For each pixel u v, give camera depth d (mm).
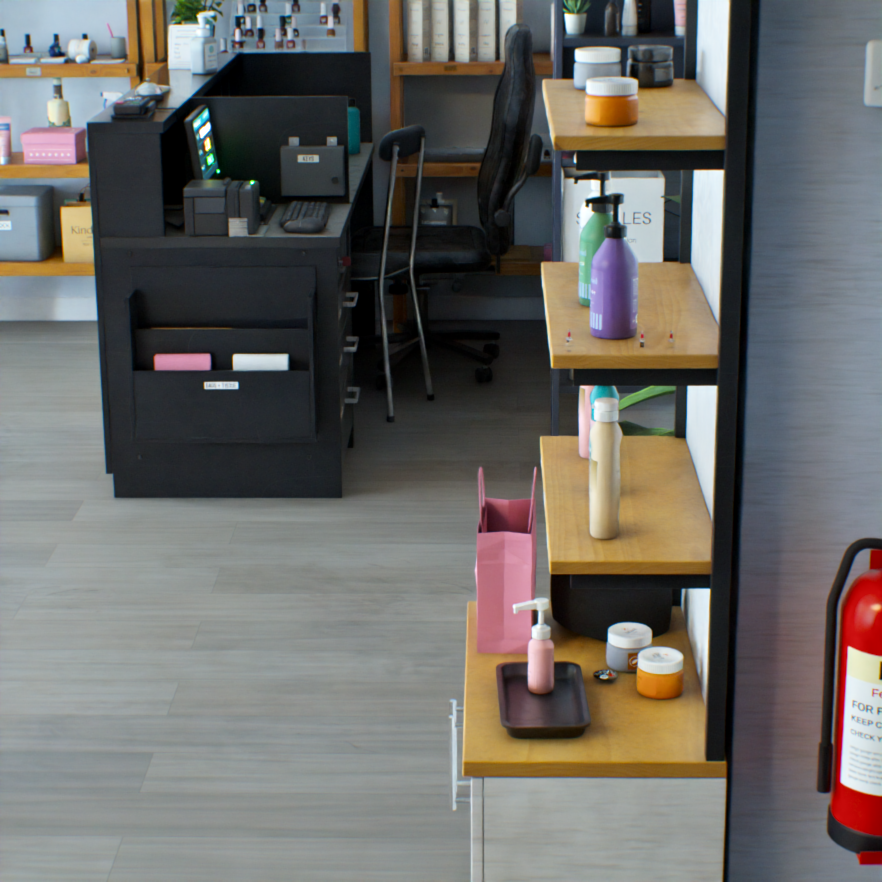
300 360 5556
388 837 3818
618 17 5614
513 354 7267
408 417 6509
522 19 7149
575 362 2722
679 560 2801
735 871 2986
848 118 2668
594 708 3048
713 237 2941
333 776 4064
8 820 3893
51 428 6420
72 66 7182
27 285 7791
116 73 7185
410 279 6571
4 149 7322
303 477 5722
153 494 5748
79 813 3919
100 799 3975
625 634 3173
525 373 7016
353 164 6685
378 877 3673
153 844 3798
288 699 4423
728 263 2668
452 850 3768
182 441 5570
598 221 2950
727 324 2692
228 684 4502
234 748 4190
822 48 2643
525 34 6649
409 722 4306
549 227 7676
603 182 2947
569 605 3276
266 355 5524
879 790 2760
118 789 4015
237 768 4102
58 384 6923
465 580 5109
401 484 5852
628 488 3104
